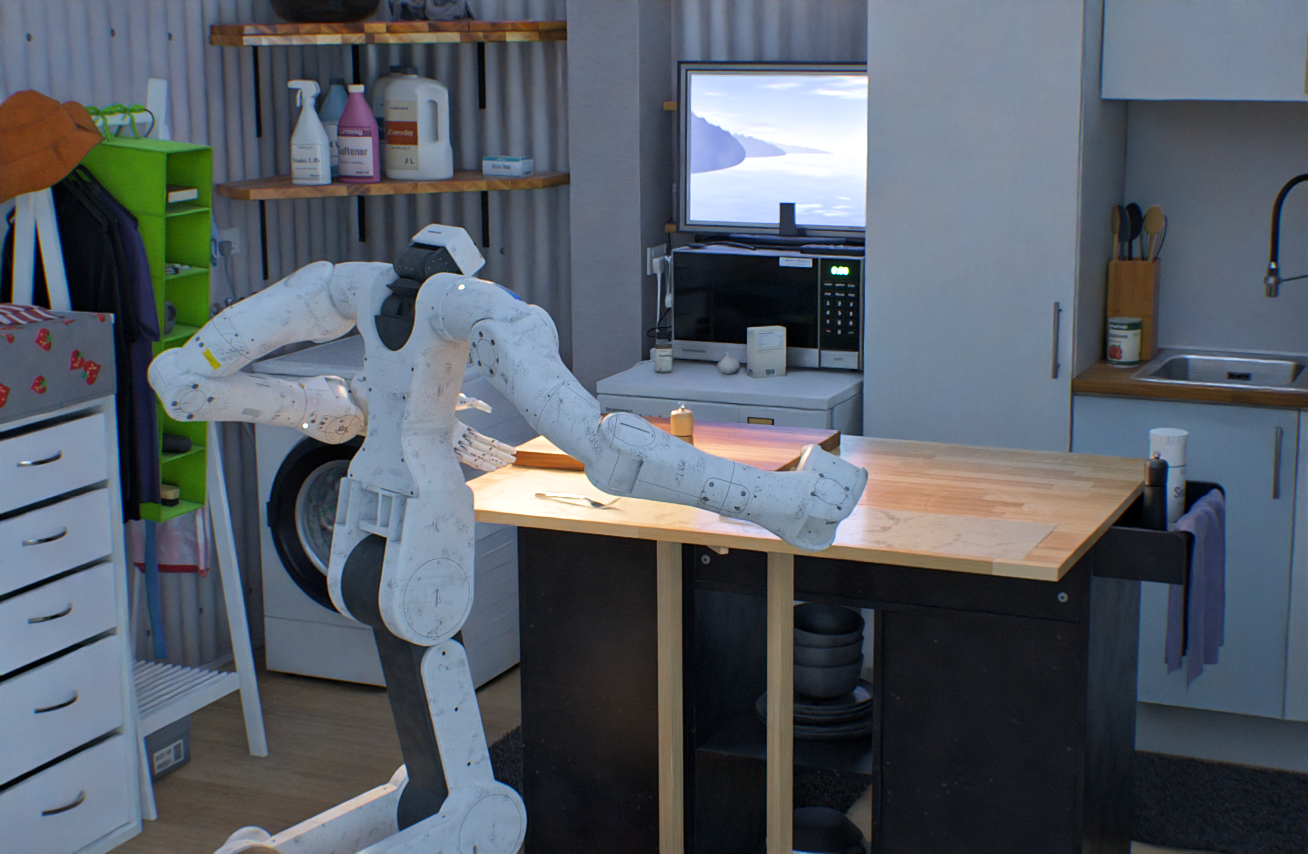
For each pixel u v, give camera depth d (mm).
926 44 4870
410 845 3333
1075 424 4896
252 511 5857
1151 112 5173
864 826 4603
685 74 5454
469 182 5602
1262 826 4549
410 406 3264
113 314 4376
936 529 3461
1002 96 4821
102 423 4405
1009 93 4813
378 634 3398
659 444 3009
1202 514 3642
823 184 5355
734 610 4052
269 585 5593
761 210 5433
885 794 3790
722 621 3998
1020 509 3598
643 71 5524
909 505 3633
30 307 4313
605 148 5576
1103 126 4975
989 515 3559
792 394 4990
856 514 3566
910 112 4915
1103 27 4897
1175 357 5127
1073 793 3646
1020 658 3639
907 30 4882
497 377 3108
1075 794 3635
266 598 5605
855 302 5196
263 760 5033
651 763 3964
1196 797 4717
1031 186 4833
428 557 3274
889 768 3777
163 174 4564
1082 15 4715
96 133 4495
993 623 3646
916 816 3774
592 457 3014
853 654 3988
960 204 4908
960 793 3731
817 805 4693
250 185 5521
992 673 3664
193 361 3390
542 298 5970
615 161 5572
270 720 5311
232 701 5457
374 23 5448
